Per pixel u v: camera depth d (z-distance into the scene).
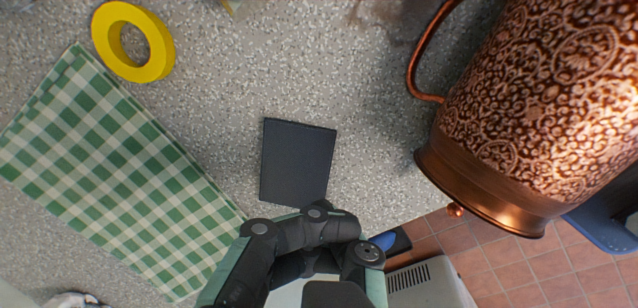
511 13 0.185
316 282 0.086
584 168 0.171
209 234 0.371
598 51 0.150
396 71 0.271
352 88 0.282
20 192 0.383
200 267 0.395
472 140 0.192
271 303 0.947
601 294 1.442
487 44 0.197
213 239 0.374
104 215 0.377
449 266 1.333
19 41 0.301
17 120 0.335
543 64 0.163
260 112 0.302
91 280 0.439
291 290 1.064
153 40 0.271
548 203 0.186
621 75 0.149
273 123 0.298
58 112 0.323
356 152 0.309
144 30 0.268
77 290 0.452
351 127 0.298
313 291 0.079
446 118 0.214
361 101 0.286
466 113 0.197
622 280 1.399
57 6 0.283
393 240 1.392
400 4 0.249
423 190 0.318
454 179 0.206
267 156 0.314
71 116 0.323
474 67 0.202
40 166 0.356
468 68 0.211
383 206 0.332
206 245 0.380
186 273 0.404
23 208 0.394
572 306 1.492
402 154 0.304
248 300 0.139
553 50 0.160
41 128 0.334
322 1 0.254
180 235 0.377
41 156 0.349
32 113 0.325
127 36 0.286
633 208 0.969
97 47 0.280
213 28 0.274
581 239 1.334
